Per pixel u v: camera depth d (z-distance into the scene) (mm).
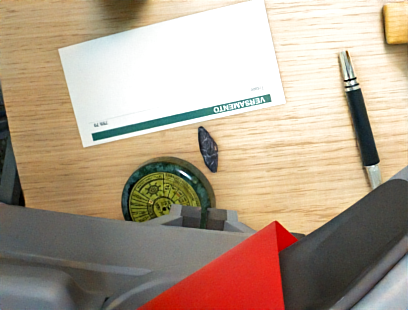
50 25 338
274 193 372
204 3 348
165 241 157
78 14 339
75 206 359
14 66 339
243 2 350
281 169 370
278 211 374
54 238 138
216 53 353
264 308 56
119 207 362
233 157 365
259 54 355
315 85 364
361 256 68
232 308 59
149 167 343
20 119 345
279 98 360
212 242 165
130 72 348
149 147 358
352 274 65
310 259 75
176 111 355
